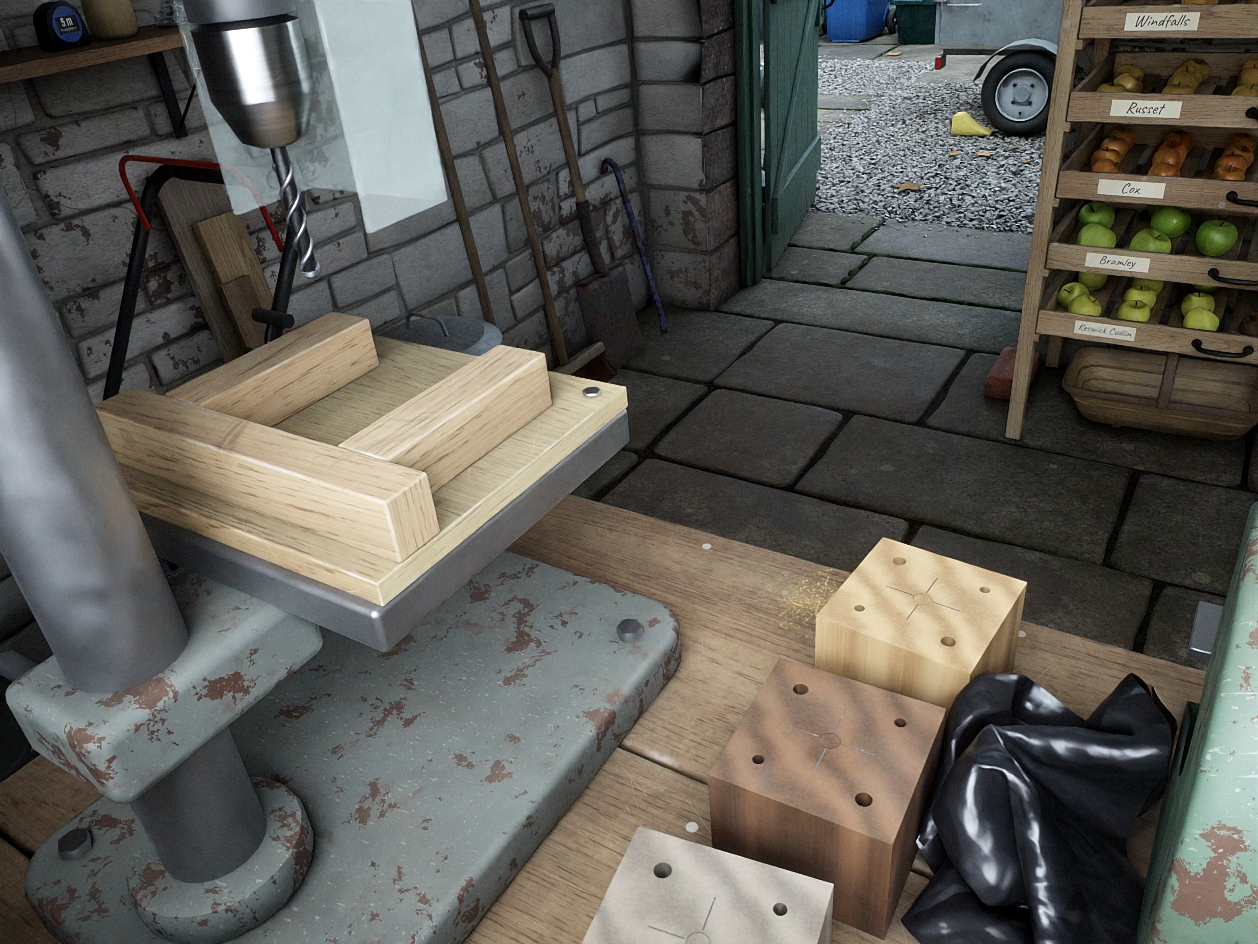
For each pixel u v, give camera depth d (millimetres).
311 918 458
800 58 3705
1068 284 2428
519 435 475
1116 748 437
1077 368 2609
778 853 470
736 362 3049
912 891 483
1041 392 2722
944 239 3849
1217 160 2151
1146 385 2597
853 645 552
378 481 390
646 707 595
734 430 2681
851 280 3561
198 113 1919
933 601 561
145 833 479
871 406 2735
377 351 578
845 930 468
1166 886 317
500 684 582
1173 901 315
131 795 384
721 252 3403
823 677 517
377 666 605
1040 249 2255
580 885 501
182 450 442
